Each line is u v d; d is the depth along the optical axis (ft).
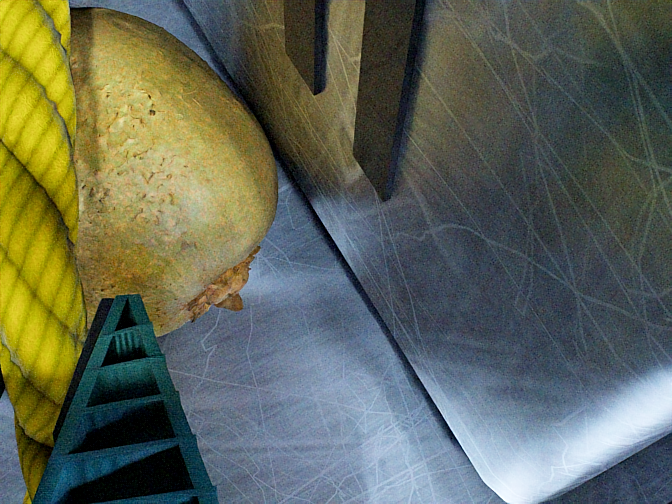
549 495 0.490
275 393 0.637
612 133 0.235
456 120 0.320
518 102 0.273
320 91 0.442
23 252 0.397
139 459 0.321
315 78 0.429
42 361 0.405
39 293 0.399
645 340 0.273
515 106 0.276
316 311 0.653
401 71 0.331
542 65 0.249
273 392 0.637
